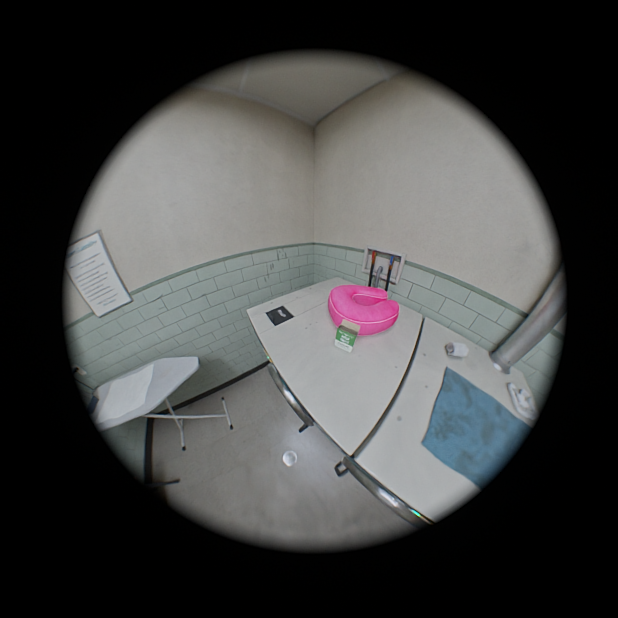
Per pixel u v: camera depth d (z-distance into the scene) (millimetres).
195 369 431
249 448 539
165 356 491
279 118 300
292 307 593
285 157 517
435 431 117
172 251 392
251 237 698
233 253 665
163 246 343
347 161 483
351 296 524
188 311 573
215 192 411
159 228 290
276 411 886
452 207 250
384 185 431
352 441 154
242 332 946
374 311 414
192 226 420
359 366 323
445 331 397
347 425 186
